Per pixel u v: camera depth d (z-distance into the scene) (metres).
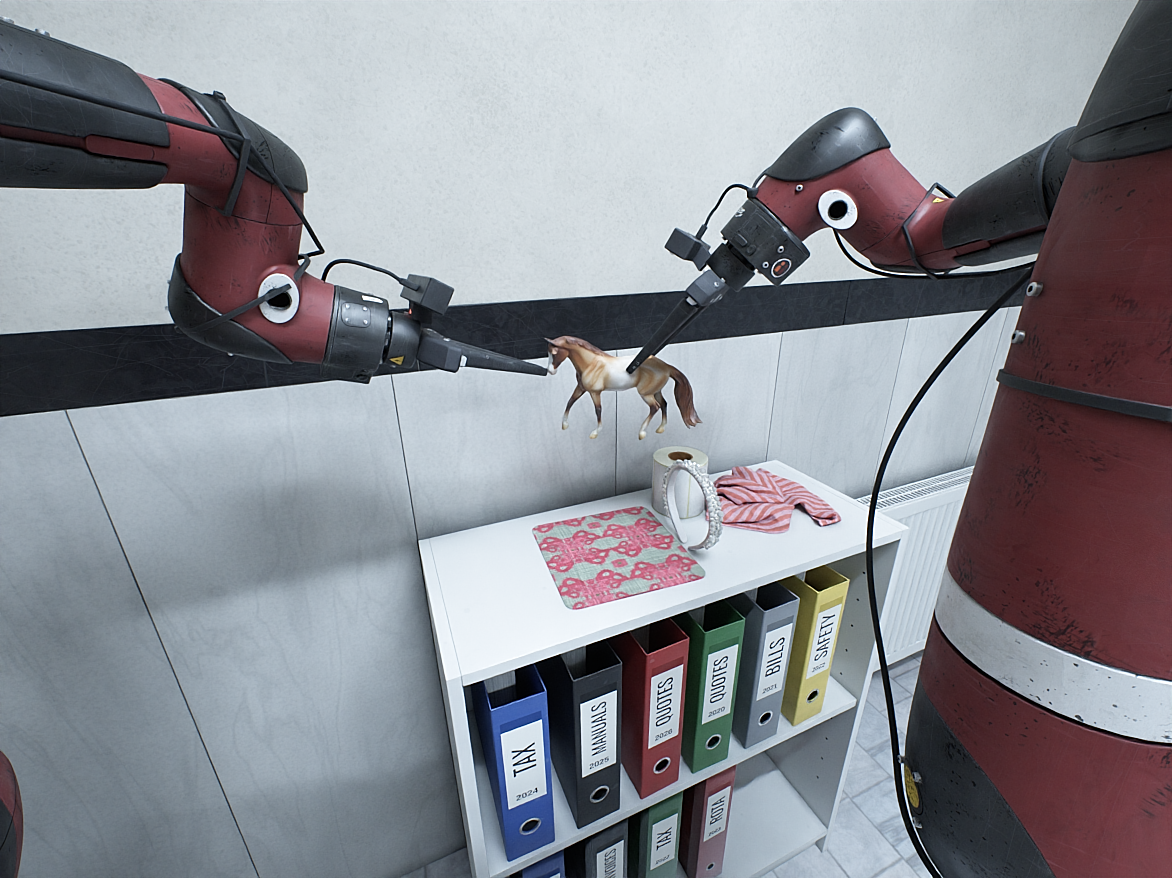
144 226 0.609
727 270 0.596
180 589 0.760
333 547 0.831
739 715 0.908
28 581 0.680
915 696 0.293
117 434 0.666
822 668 0.924
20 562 0.670
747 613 0.838
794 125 0.912
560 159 0.772
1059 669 0.210
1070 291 0.200
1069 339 0.199
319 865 1.042
